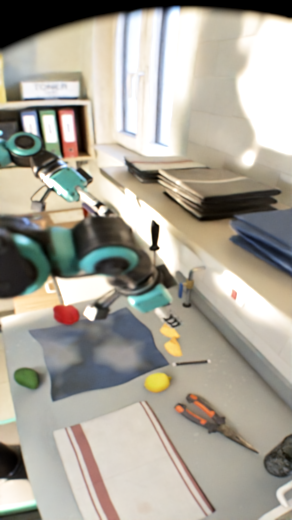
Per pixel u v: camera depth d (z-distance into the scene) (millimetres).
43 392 761
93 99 1545
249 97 591
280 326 316
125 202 1561
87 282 1175
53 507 527
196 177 569
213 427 697
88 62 1447
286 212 455
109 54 1384
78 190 554
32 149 526
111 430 685
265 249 382
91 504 537
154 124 1272
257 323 831
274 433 711
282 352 770
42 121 1510
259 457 657
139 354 896
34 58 1435
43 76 1538
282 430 719
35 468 593
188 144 859
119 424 699
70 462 608
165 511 540
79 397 759
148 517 527
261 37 495
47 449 634
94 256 298
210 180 559
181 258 1150
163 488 581
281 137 559
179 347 930
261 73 538
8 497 978
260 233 386
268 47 494
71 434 662
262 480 611
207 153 792
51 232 302
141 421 711
